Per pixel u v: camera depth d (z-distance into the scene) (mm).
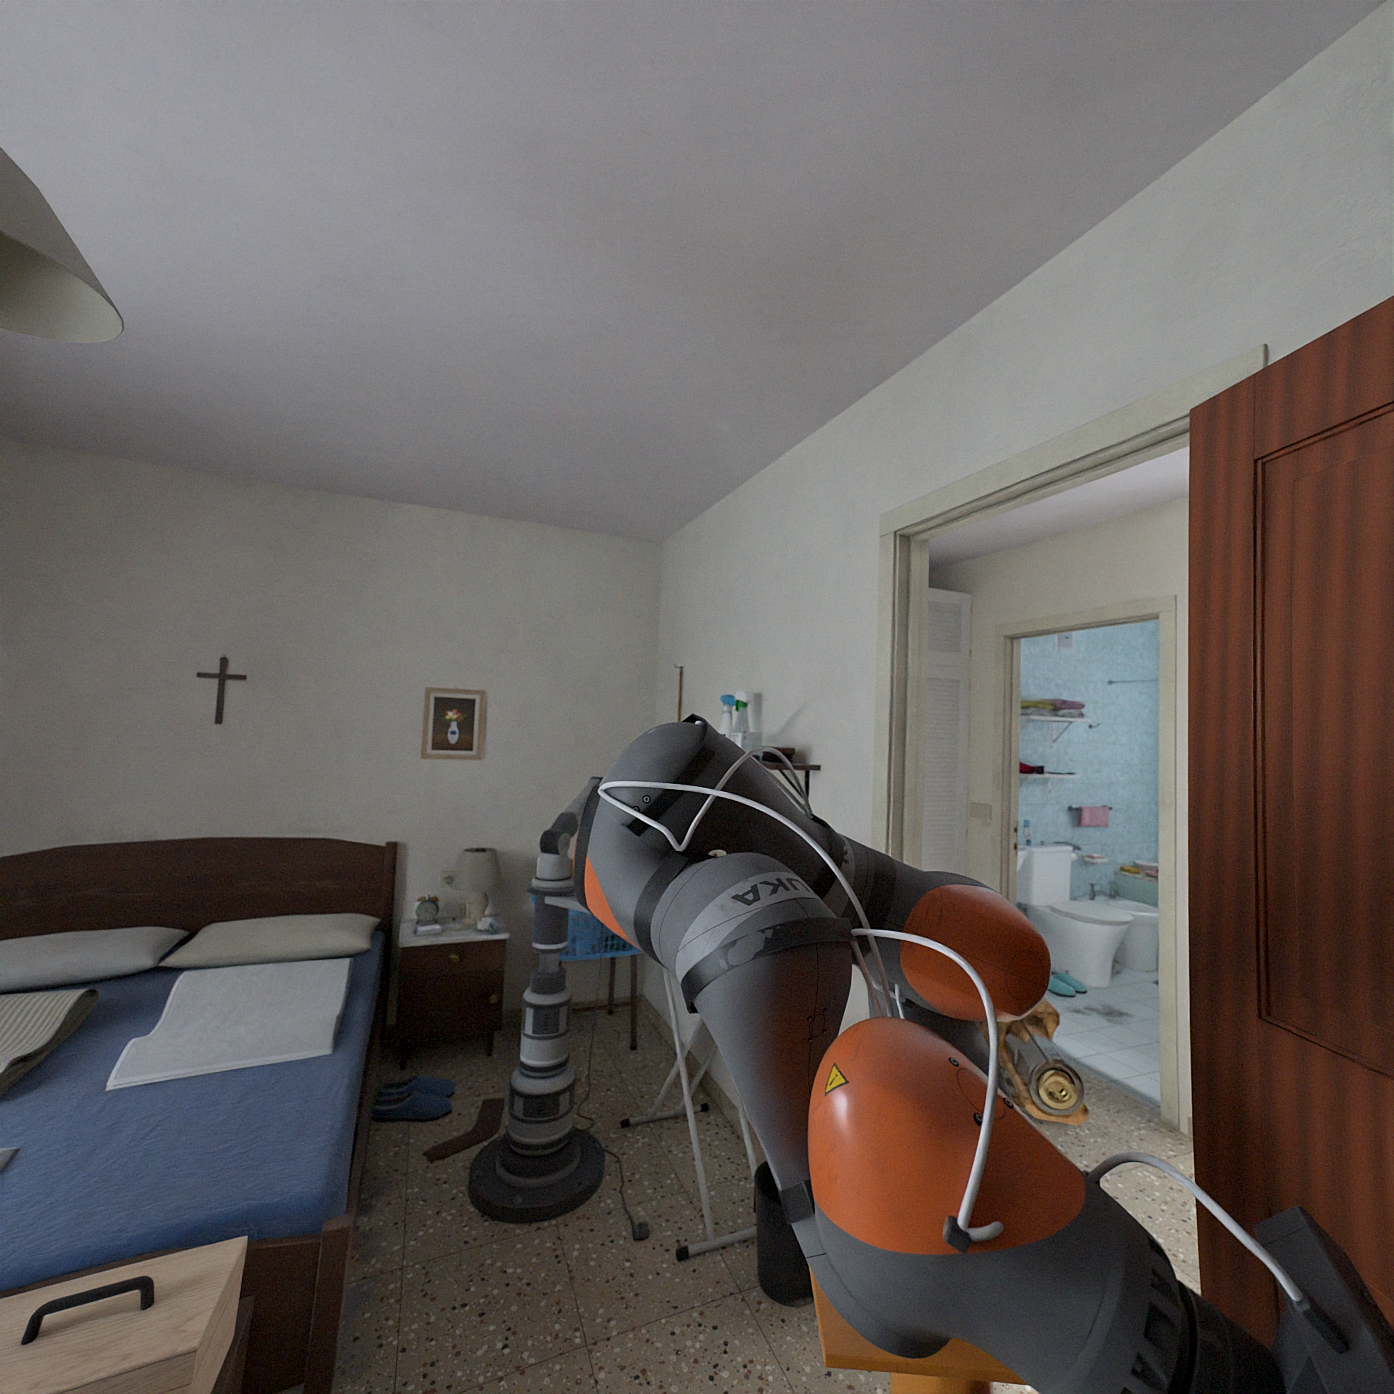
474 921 3079
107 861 2696
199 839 2809
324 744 3037
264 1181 1388
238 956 2489
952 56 1028
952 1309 362
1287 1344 354
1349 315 966
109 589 2762
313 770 3016
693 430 2310
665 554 3652
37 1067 1832
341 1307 1328
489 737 3316
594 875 674
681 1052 2218
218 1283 1073
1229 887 991
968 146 1172
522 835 3362
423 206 1354
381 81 1107
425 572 3226
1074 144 1166
